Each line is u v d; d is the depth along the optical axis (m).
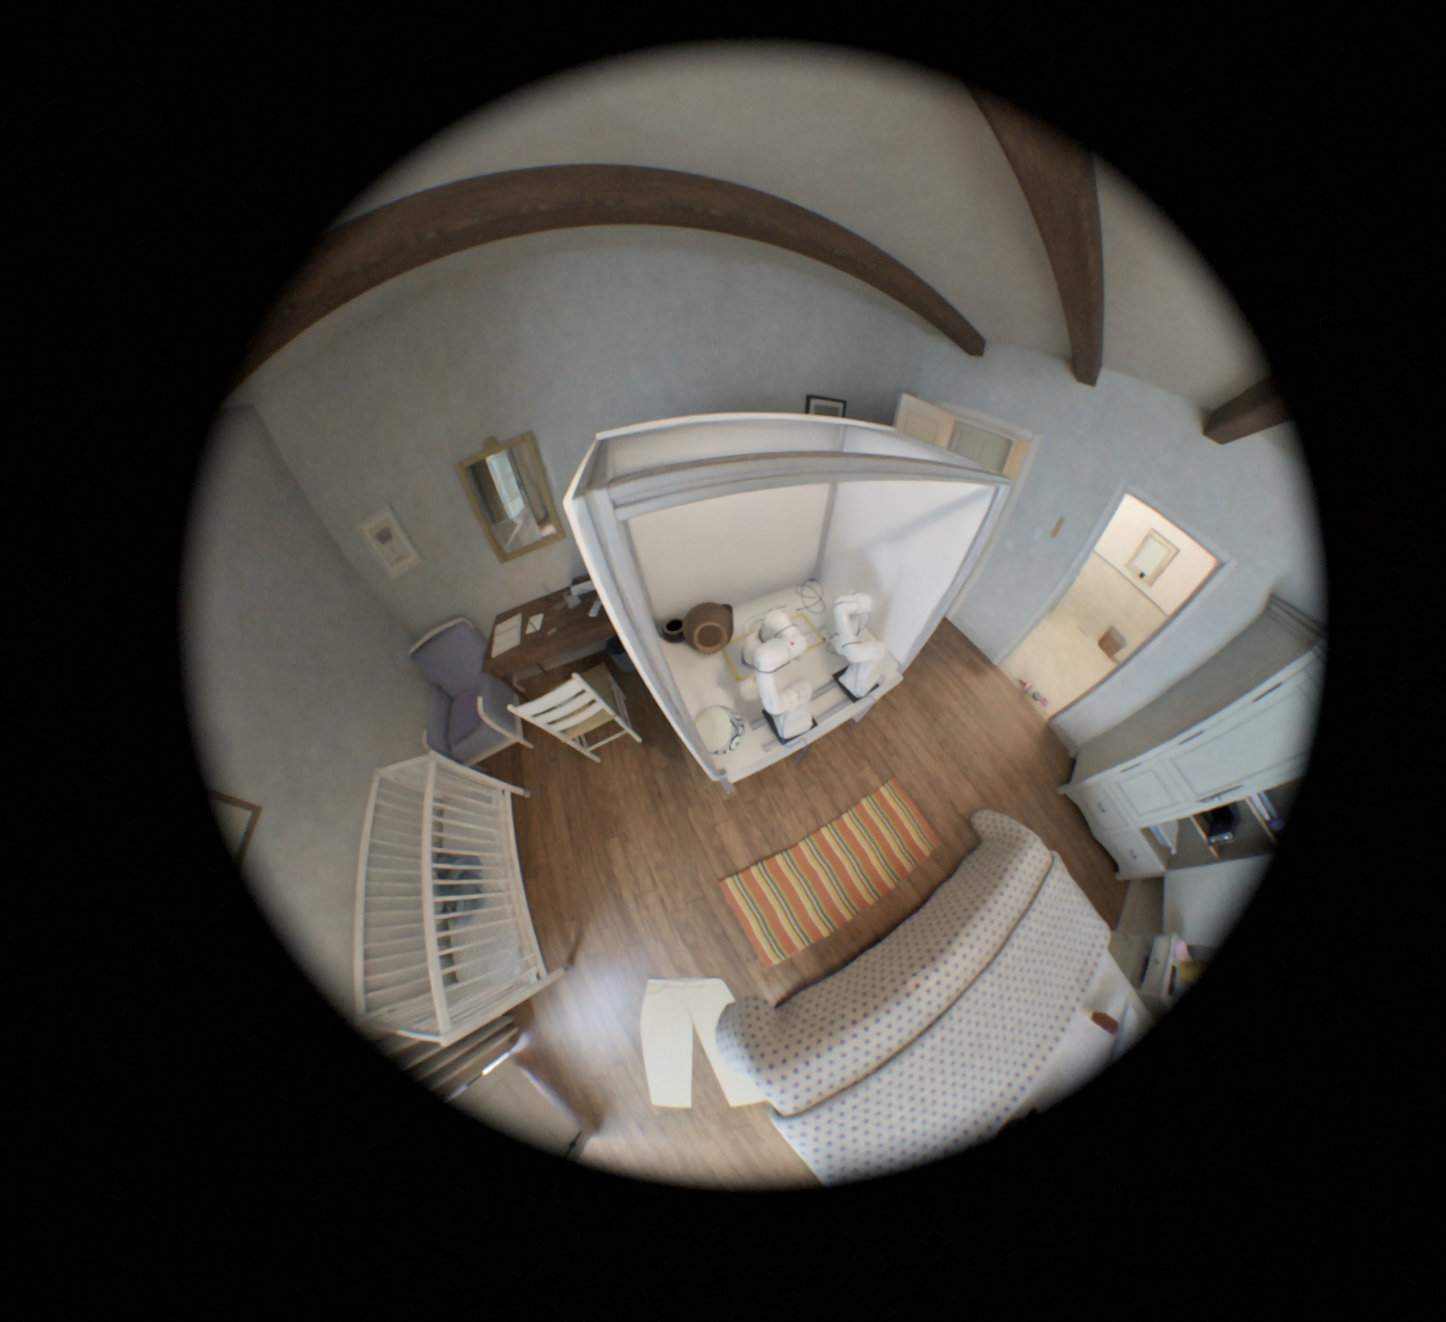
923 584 1.009
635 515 0.185
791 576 1.638
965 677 1.958
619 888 0.898
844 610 0.994
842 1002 0.310
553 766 1.383
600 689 1.402
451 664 1.150
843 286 0.885
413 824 0.448
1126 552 1.485
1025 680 1.855
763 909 0.884
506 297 0.357
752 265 0.704
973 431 2.226
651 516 0.983
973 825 0.970
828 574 1.628
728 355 1.114
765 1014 0.323
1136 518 1.200
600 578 0.204
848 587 1.493
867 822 1.230
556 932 0.584
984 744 1.484
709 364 1.118
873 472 0.269
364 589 0.582
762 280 0.793
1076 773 0.931
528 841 0.959
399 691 0.764
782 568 1.552
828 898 0.911
